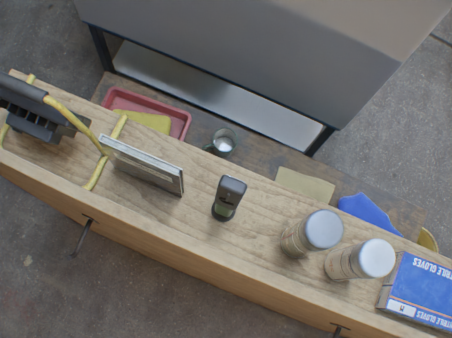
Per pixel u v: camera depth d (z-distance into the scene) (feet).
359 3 3.806
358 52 4.492
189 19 5.262
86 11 6.071
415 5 3.497
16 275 8.256
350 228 3.571
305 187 5.812
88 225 3.801
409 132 9.201
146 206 3.513
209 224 3.516
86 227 3.795
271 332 8.355
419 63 9.504
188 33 5.584
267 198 3.576
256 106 8.306
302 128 8.283
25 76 3.643
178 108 5.924
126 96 5.833
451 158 9.161
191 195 3.548
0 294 8.167
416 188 8.998
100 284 8.334
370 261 2.747
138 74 8.293
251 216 3.545
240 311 8.395
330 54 4.747
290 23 4.538
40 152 3.538
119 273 8.392
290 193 3.593
